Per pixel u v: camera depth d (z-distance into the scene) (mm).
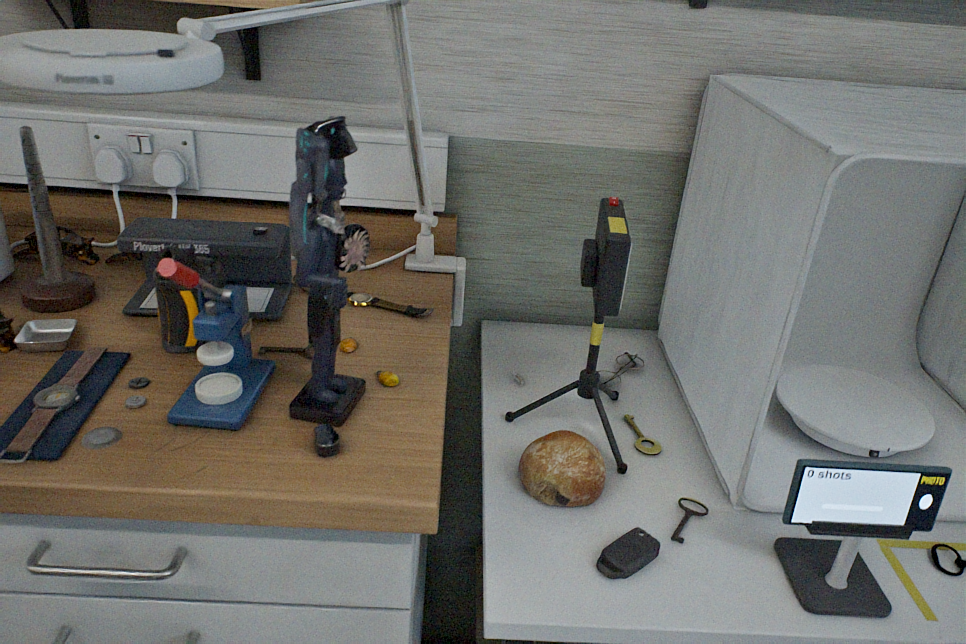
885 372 1187
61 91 549
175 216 1102
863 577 783
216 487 669
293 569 733
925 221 1145
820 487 722
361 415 782
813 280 1188
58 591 744
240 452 715
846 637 725
